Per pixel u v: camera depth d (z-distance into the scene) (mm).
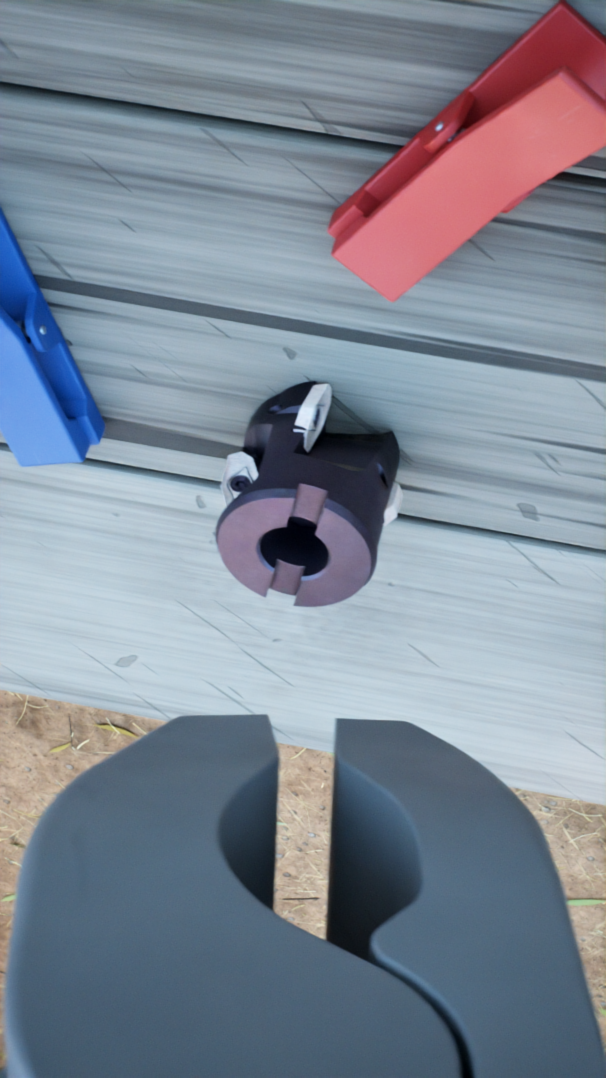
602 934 2227
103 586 542
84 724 2100
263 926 191
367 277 411
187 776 229
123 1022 173
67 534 527
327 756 2052
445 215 394
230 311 448
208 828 211
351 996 179
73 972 181
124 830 210
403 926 192
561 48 371
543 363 441
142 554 527
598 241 410
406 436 469
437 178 386
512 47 375
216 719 260
